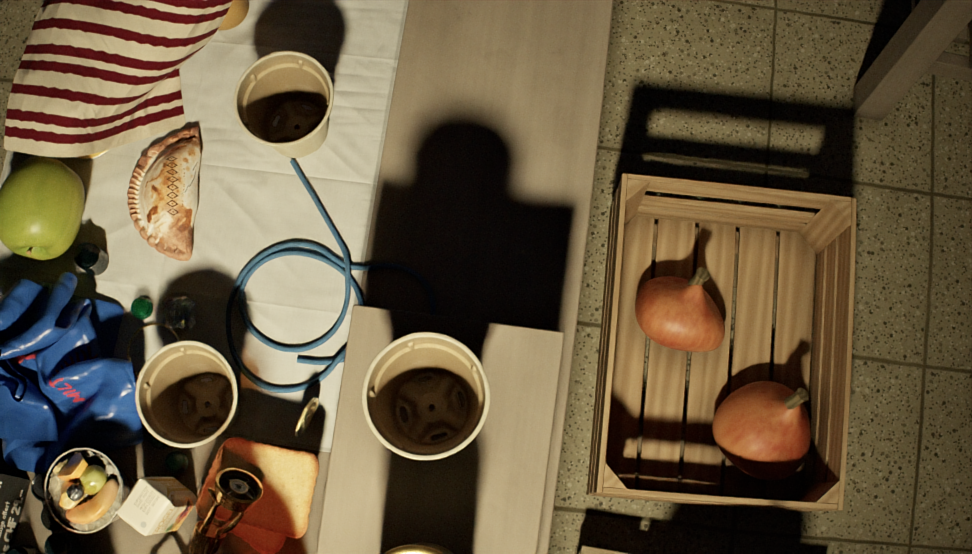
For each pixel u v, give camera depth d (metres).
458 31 1.144
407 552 0.795
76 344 1.045
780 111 1.926
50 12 1.037
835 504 1.500
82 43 1.026
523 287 1.089
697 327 1.640
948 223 1.884
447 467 0.916
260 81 1.068
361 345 0.937
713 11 1.966
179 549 1.038
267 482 0.995
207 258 1.096
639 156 1.910
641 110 1.927
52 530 1.025
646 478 1.695
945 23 1.525
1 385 1.039
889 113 1.926
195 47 1.091
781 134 1.918
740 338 1.738
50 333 0.997
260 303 1.086
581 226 1.101
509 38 1.142
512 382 0.930
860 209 1.889
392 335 0.938
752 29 1.959
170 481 1.006
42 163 1.035
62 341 1.032
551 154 1.116
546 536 1.040
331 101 1.039
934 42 1.590
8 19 1.976
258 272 1.093
